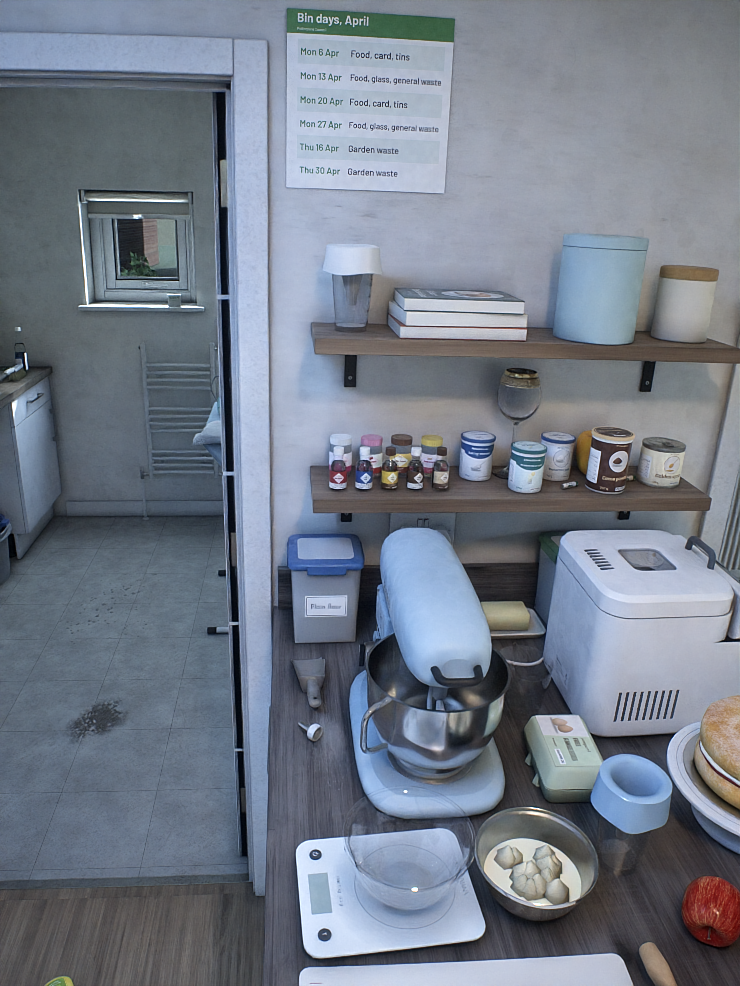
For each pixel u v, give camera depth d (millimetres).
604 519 1662
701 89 1351
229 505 1687
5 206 3724
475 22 1277
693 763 1086
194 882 1993
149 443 4174
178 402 4183
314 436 1526
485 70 1307
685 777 1061
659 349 1321
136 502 4358
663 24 1305
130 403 4158
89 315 3963
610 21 1295
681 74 1339
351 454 1477
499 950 881
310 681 1343
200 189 3791
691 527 1692
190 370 4125
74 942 1803
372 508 1379
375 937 872
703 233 1450
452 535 1629
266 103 1281
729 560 3505
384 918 897
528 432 1568
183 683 2857
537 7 1277
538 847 975
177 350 4078
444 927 887
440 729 1018
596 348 1309
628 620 1161
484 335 1294
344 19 1254
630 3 1287
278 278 1406
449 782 1105
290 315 1433
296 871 985
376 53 1278
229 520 1701
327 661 1461
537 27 1289
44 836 2118
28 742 2497
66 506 4325
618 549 1314
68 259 3850
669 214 1431
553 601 1393
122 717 2648
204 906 1925
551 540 1589
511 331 1296
